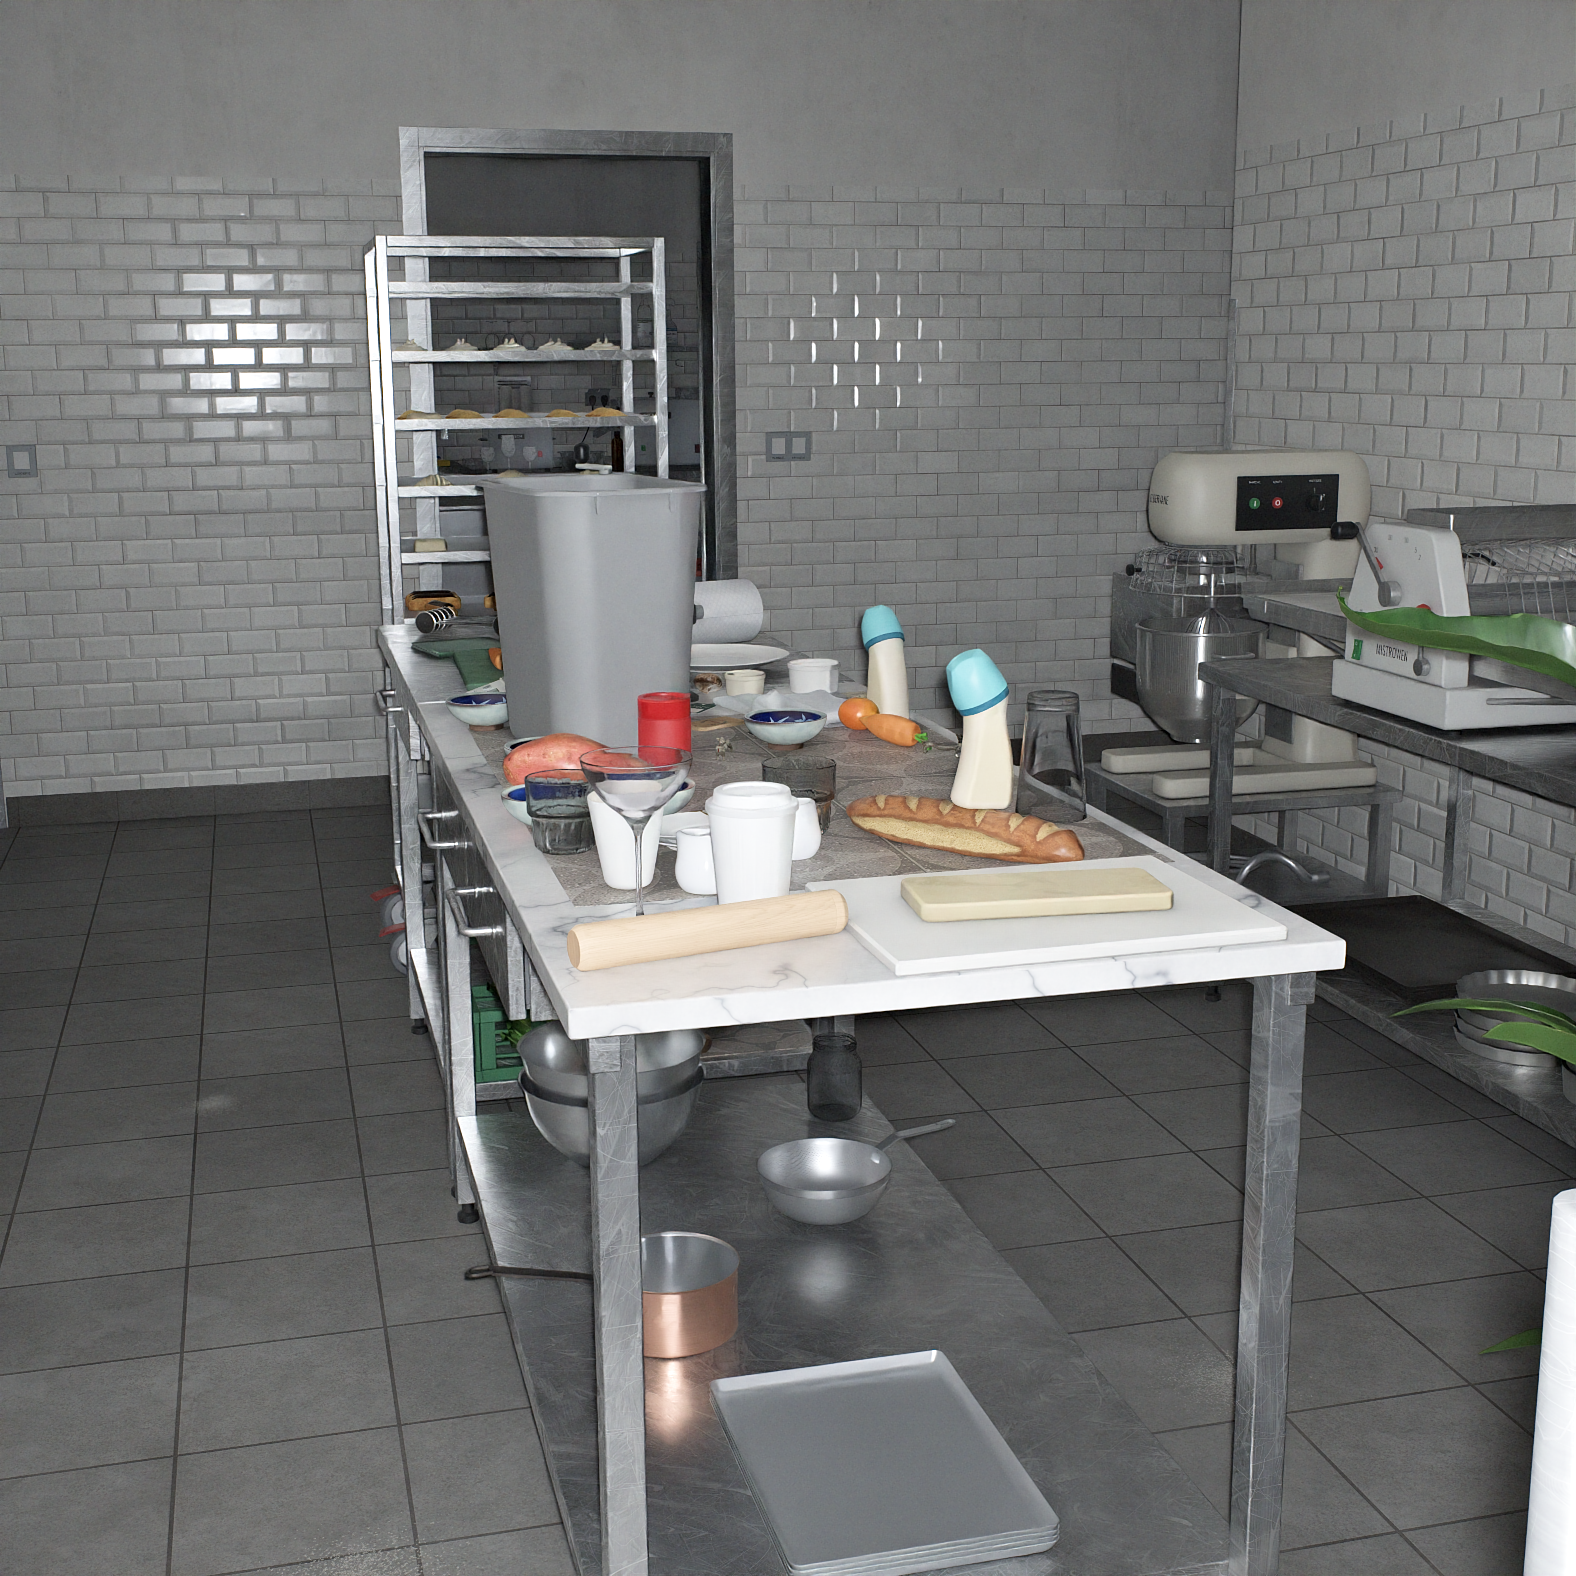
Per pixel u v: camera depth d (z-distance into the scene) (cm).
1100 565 717.8
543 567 273.4
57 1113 397.7
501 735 302.2
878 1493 223.2
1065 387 700.9
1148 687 495.7
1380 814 494.8
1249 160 555.7
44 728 637.2
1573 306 424.4
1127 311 701.1
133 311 619.0
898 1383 247.0
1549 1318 45.8
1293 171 533.0
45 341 614.4
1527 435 442.4
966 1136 382.7
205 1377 294.4
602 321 1103.7
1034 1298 273.6
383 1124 390.8
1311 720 501.0
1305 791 493.1
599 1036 177.3
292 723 656.6
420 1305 316.2
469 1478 267.4
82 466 624.3
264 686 652.0
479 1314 313.1
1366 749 515.2
